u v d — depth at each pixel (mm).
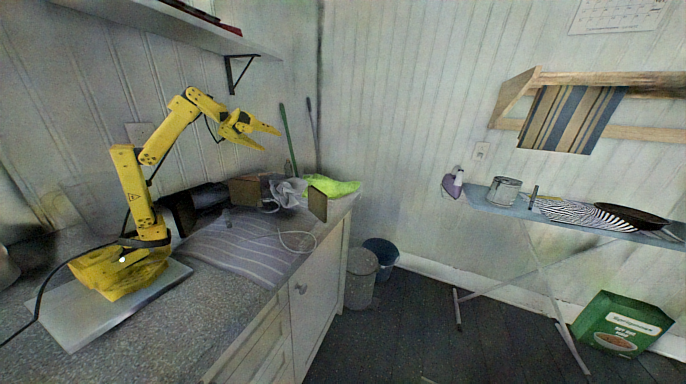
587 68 905
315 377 954
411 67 1175
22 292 341
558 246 1192
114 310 308
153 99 622
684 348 1110
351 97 1376
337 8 1222
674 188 926
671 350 1137
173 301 344
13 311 311
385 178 1483
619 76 652
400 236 1606
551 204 935
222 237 516
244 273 409
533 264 1282
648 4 782
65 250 438
